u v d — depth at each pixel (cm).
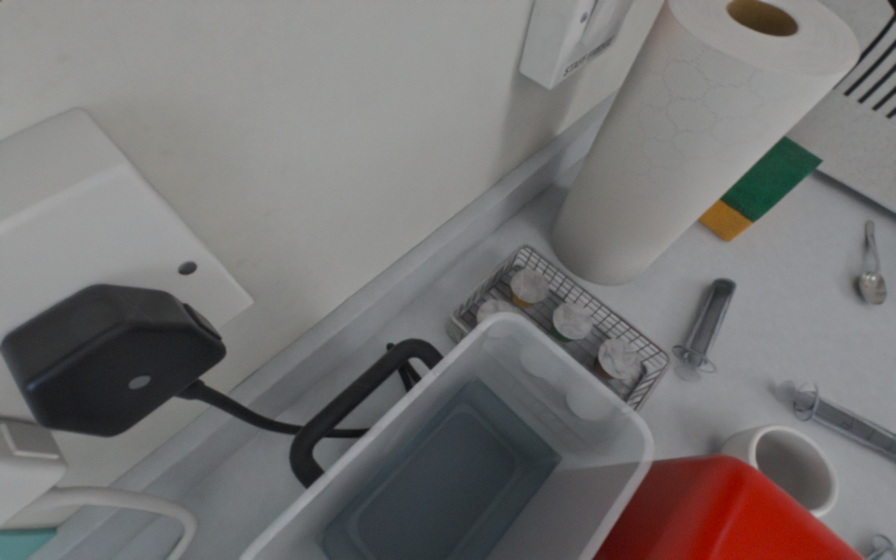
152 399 13.3
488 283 36.8
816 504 26.1
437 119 23.8
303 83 15.5
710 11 21.7
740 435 29.0
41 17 9.2
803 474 28.4
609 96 45.0
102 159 9.8
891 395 35.4
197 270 13.7
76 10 9.6
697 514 10.3
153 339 11.5
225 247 18.1
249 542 27.6
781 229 44.4
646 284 39.9
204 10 11.5
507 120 30.7
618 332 37.1
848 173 45.6
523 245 36.6
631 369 31.9
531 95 30.9
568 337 33.0
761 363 36.3
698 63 20.9
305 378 30.7
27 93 9.9
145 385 12.6
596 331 37.0
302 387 31.4
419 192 28.1
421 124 22.9
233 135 14.8
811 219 45.4
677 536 10.1
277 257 21.3
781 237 43.8
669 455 31.9
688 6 21.9
